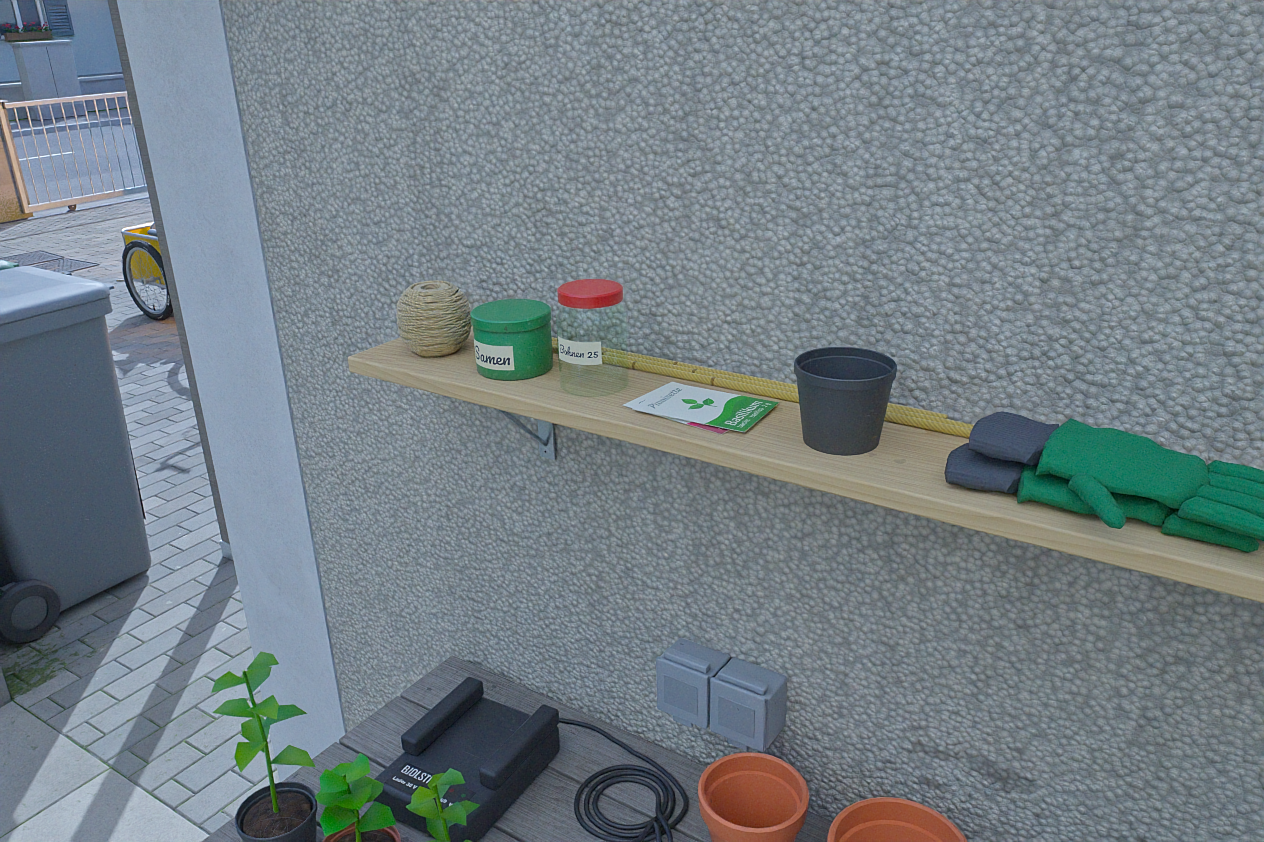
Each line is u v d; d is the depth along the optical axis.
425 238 1.286
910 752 1.127
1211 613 0.889
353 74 1.260
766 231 1.009
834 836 1.032
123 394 5.062
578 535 1.312
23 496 3.001
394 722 1.399
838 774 1.198
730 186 1.015
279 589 1.793
